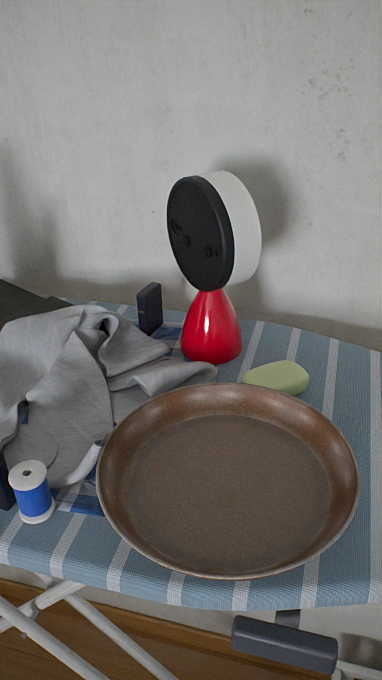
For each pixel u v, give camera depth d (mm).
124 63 605
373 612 999
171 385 546
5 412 523
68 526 420
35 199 727
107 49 602
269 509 422
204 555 390
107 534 413
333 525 398
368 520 418
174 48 584
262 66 570
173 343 634
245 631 388
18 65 638
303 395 549
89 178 690
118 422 516
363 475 457
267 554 389
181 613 1173
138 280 752
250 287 712
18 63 637
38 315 632
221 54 575
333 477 443
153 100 618
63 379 538
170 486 444
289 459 466
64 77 631
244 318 739
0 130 688
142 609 1207
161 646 1209
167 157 649
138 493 439
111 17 584
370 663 1086
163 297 756
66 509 434
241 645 393
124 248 731
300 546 394
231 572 377
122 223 712
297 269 681
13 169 712
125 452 469
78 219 726
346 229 638
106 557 396
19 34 619
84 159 679
